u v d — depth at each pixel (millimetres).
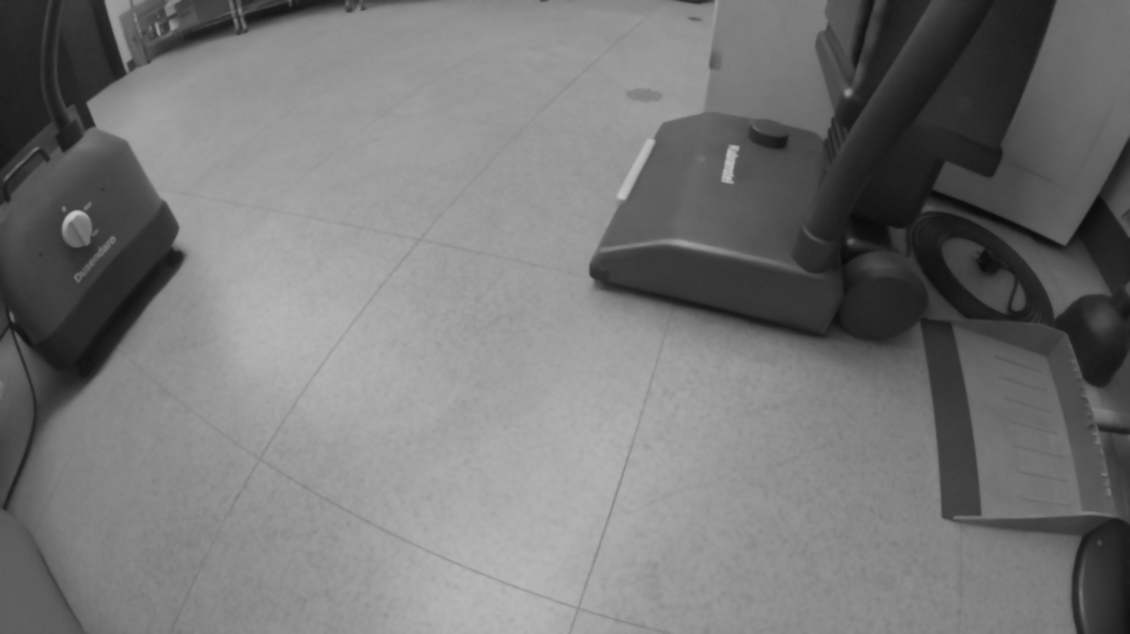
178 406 355
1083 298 421
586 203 575
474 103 783
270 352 409
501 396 393
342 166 645
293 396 378
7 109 263
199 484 307
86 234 314
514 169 626
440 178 612
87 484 273
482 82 855
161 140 831
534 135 695
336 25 1411
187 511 288
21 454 260
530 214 558
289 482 324
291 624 249
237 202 593
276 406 370
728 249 404
